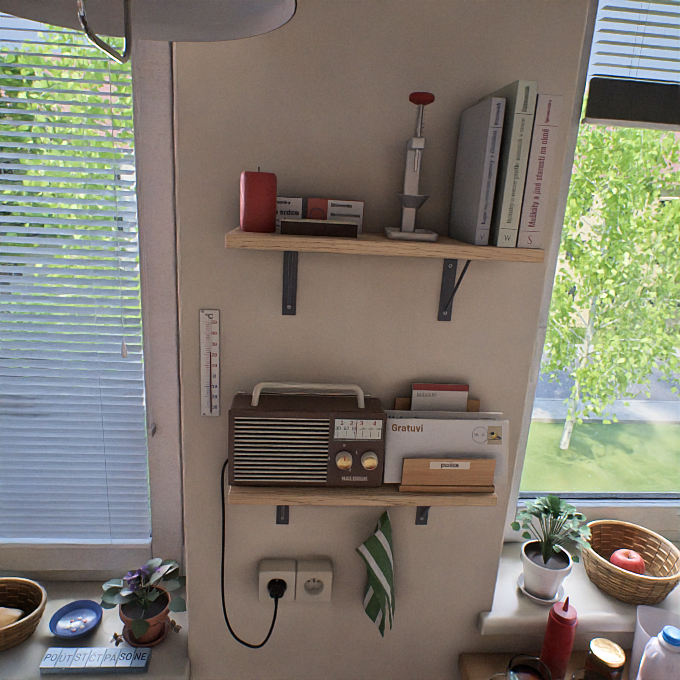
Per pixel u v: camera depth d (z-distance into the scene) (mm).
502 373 1002
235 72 829
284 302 932
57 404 1166
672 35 1033
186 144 852
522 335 984
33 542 1237
